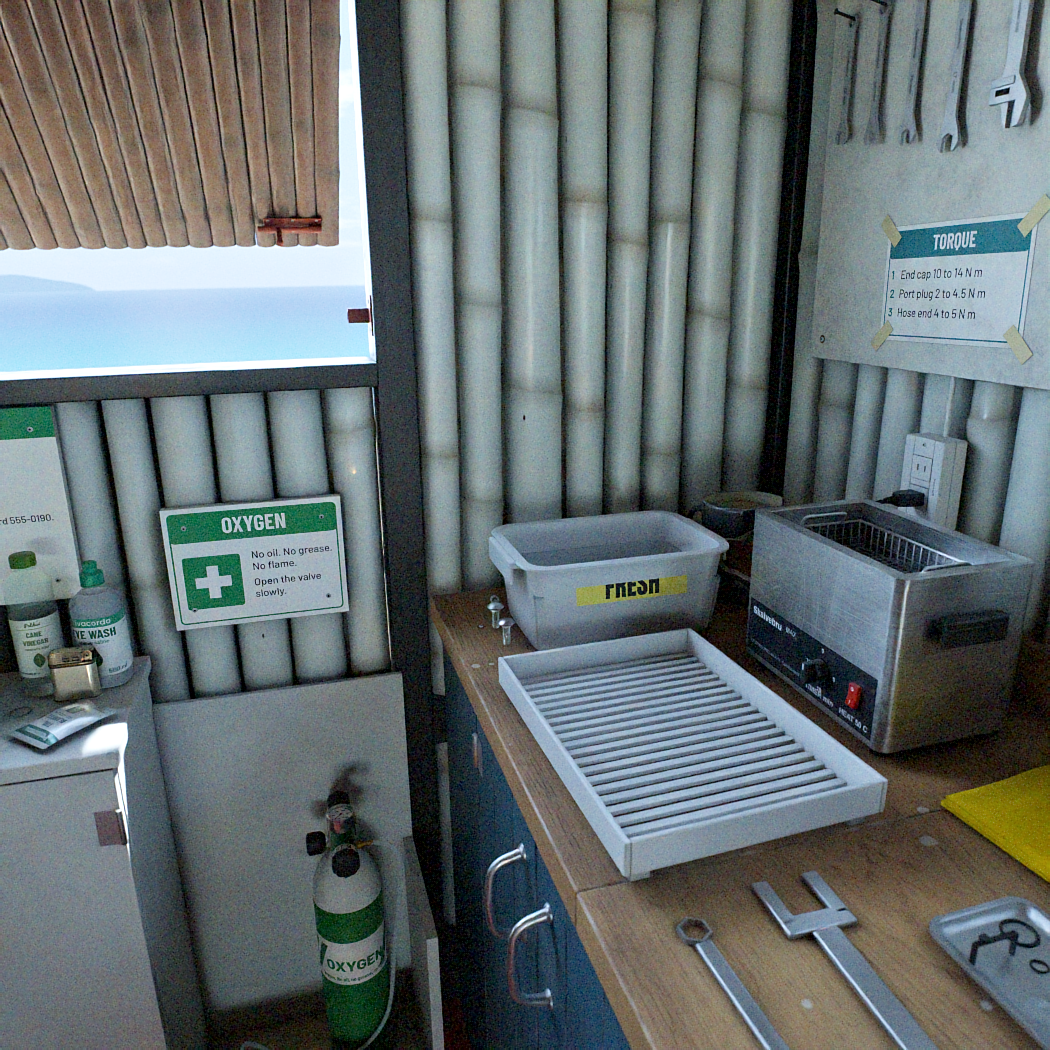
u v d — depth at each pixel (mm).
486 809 1076
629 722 884
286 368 1169
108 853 1019
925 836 725
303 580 1271
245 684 1345
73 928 1034
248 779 1331
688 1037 536
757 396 1427
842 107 1157
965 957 589
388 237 1184
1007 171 917
